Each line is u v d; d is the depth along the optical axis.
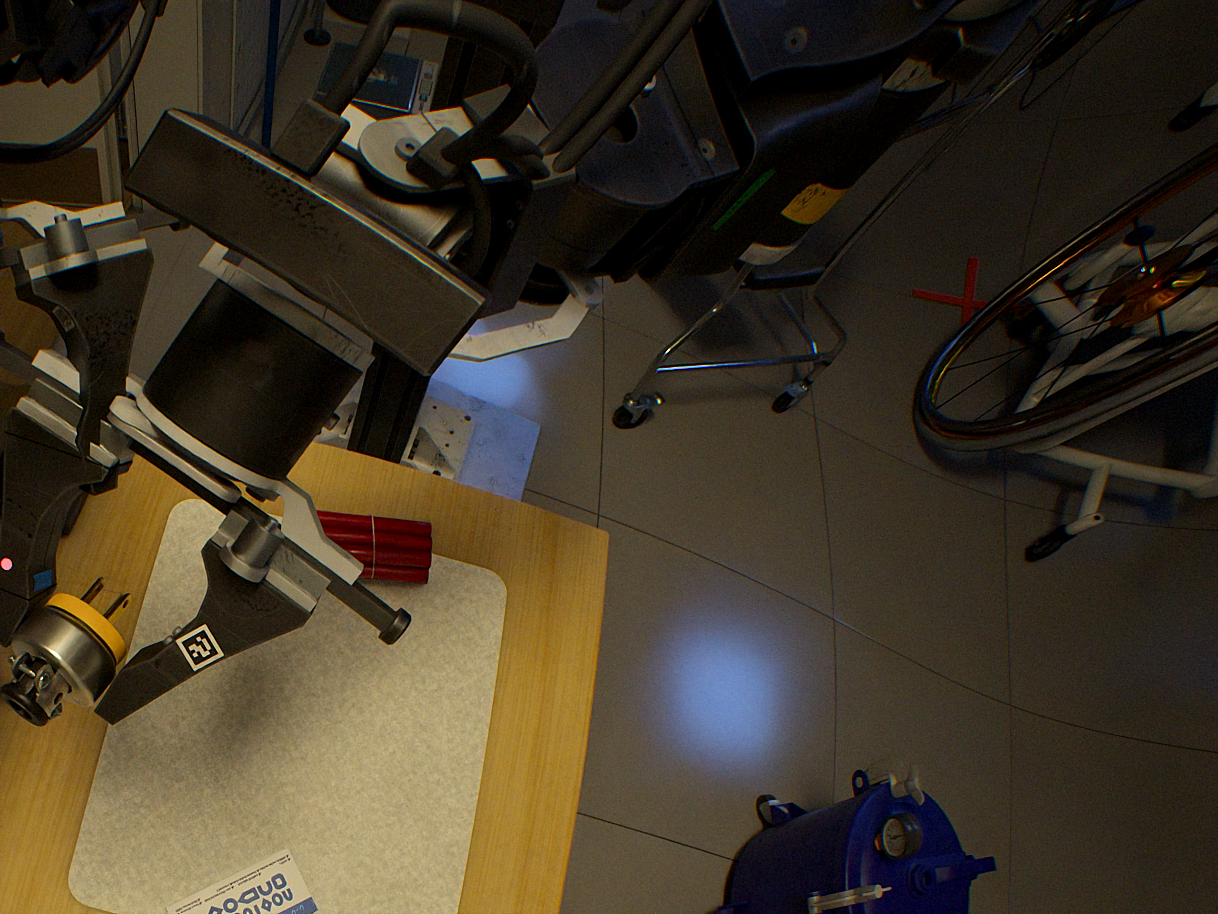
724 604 1.458
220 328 0.226
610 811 1.372
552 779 0.611
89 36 0.289
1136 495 1.573
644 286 1.625
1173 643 1.496
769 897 1.172
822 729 1.418
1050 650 1.486
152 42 1.151
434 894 0.590
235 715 0.609
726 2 0.189
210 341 0.228
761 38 0.189
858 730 1.422
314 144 0.153
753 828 1.375
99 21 0.281
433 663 0.621
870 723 1.427
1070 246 1.446
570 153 0.173
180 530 0.636
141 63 1.195
